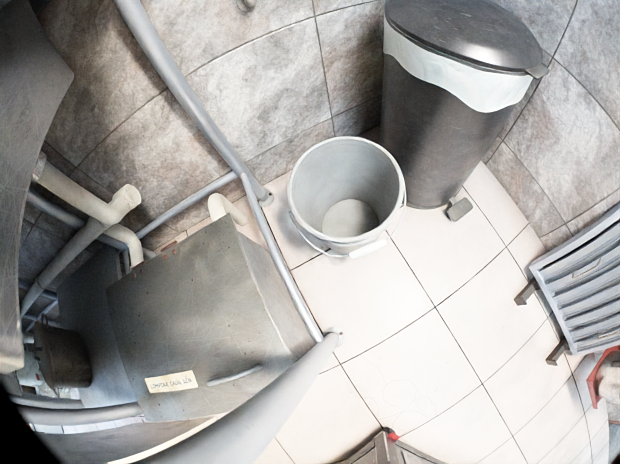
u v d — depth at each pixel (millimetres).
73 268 546
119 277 527
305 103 677
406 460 307
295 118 705
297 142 796
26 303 276
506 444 345
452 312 624
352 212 797
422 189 664
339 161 636
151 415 259
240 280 405
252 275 408
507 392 460
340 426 494
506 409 427
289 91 613
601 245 361
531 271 632
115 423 387
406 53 358
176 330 363
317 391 556
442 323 614
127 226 622
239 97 544
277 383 184
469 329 591
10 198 55
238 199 864
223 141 541
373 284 693
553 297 517
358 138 559
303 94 646
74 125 300
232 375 295
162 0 265
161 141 501
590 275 387
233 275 410
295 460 429
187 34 351
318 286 705
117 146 422
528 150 595
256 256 533
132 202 430
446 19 298
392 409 508
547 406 374
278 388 171
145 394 285
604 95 274
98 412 149
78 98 272
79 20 170
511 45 271
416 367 563
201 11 330
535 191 629
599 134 330
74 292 492
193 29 350
